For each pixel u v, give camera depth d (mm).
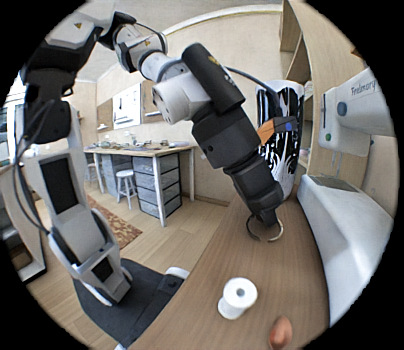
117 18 184
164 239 1063
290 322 53
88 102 2341
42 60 78
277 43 756
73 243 210
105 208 1460
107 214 1341
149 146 1558
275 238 166
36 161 139
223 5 686
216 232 203
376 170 196
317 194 171
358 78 55
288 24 381
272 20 636
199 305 92
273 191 142
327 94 153
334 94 131
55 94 151
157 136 1812
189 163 1574
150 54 197
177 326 69
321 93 301
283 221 213
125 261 639
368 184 244
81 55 156
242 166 166
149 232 1138
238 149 150
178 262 834
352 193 141
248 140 149
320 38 189
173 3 660
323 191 166
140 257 848
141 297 437
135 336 222
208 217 1389
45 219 984
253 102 1112
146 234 1108
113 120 2280
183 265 810
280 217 226
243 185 160
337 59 193
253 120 1170
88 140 2605
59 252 176
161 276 575
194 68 121
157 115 1681
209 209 1544
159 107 178
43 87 115
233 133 146
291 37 507
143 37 197
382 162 158
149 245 980
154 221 1307
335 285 53
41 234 740
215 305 91
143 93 1692
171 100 141
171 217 1388
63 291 366
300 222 201
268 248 158
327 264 86
